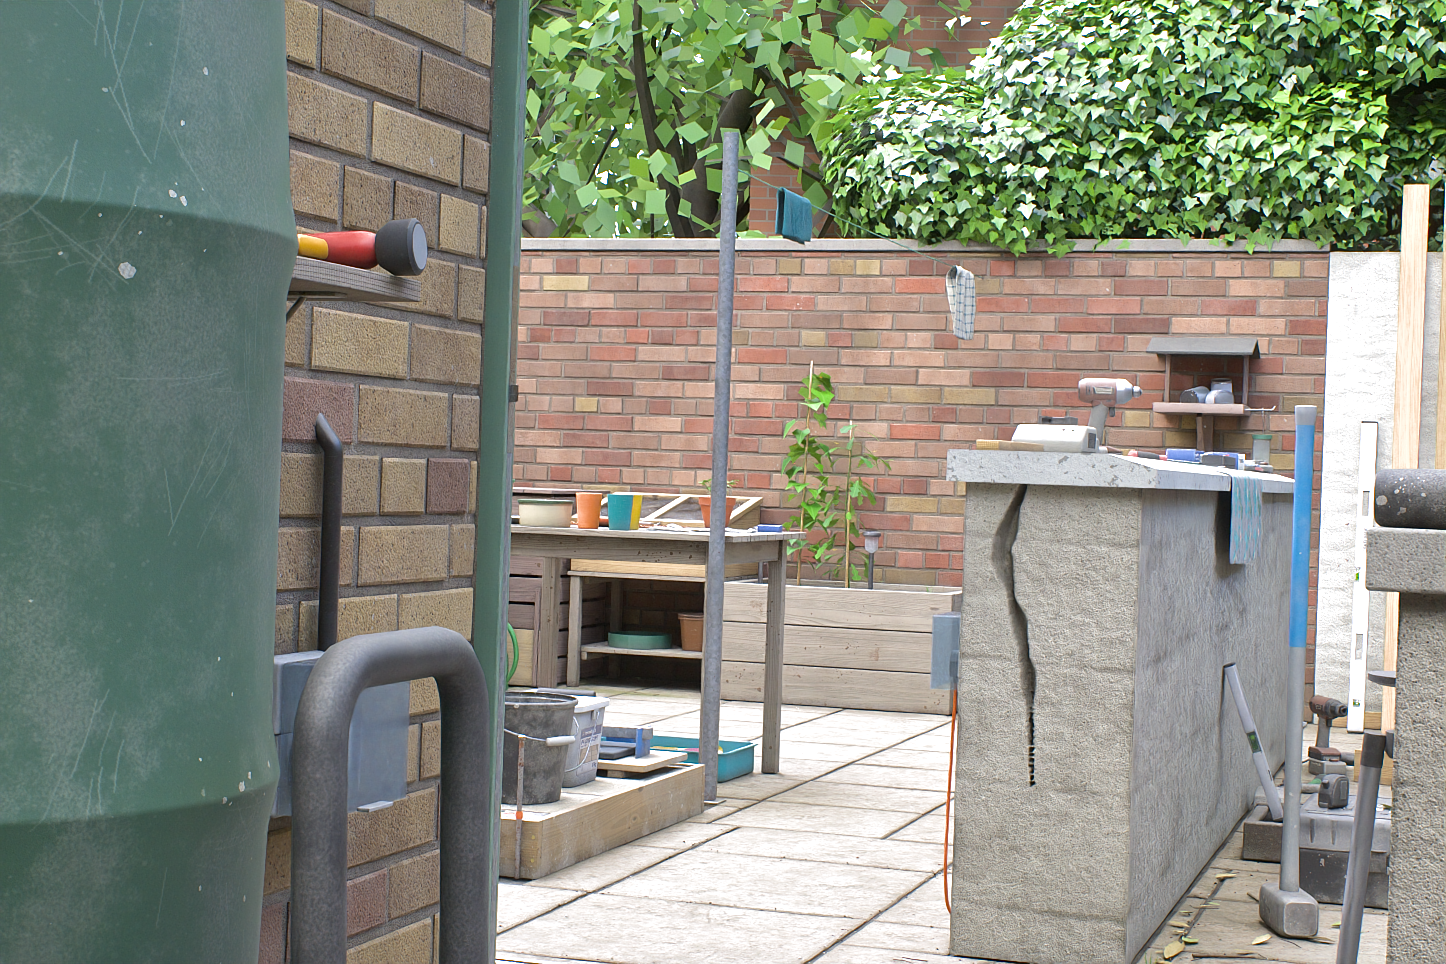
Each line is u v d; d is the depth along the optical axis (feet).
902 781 21.890
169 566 3.758
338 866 3.678
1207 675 17.322
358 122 7.740
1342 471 28.693
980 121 30.243
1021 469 13.740
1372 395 28.598
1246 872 17.377
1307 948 14.578
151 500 3.721
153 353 3.715
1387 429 28.531
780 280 31.075
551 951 13.685
